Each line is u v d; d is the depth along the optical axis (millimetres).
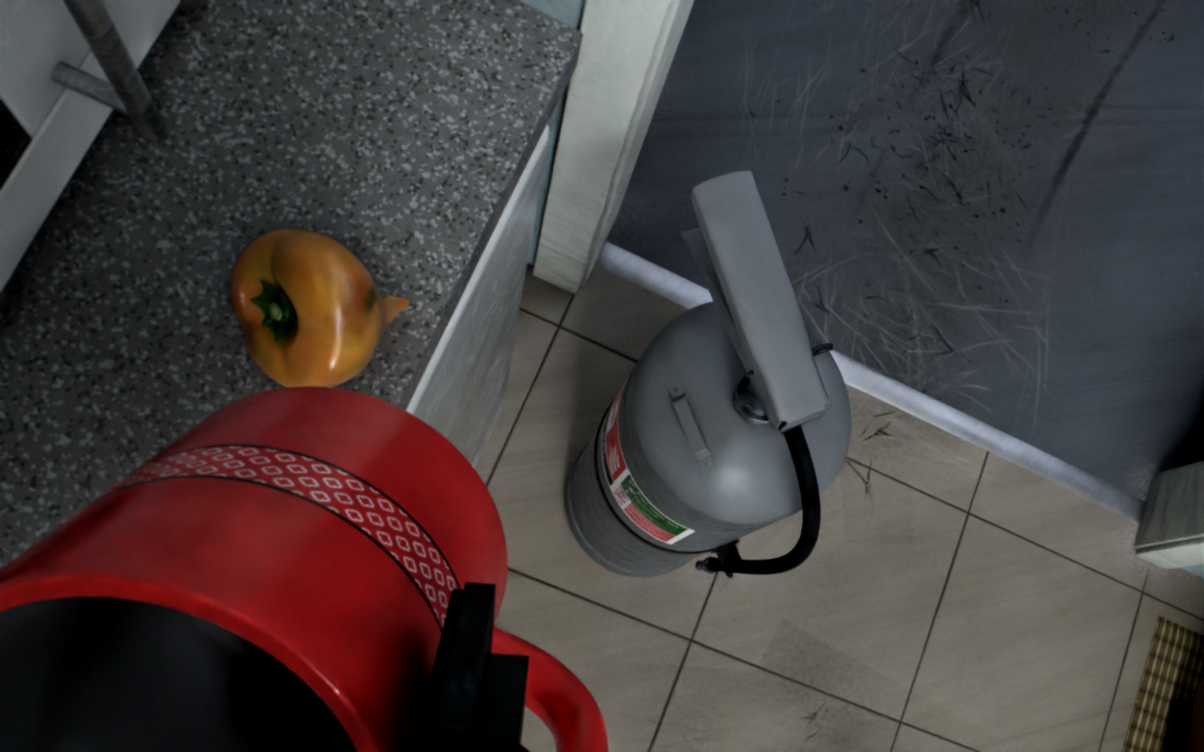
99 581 152
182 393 525
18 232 483
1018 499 1713
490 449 1448
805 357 833
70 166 503
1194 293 1898
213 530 170
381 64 583
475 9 606
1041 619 1694
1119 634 1739
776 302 822
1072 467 1755
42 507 497
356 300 500
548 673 236
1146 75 1940
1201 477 1669
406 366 564
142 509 173
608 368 1521
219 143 549
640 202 1574
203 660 245
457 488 234
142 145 536
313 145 565
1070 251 1821
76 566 154
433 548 211
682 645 1496
